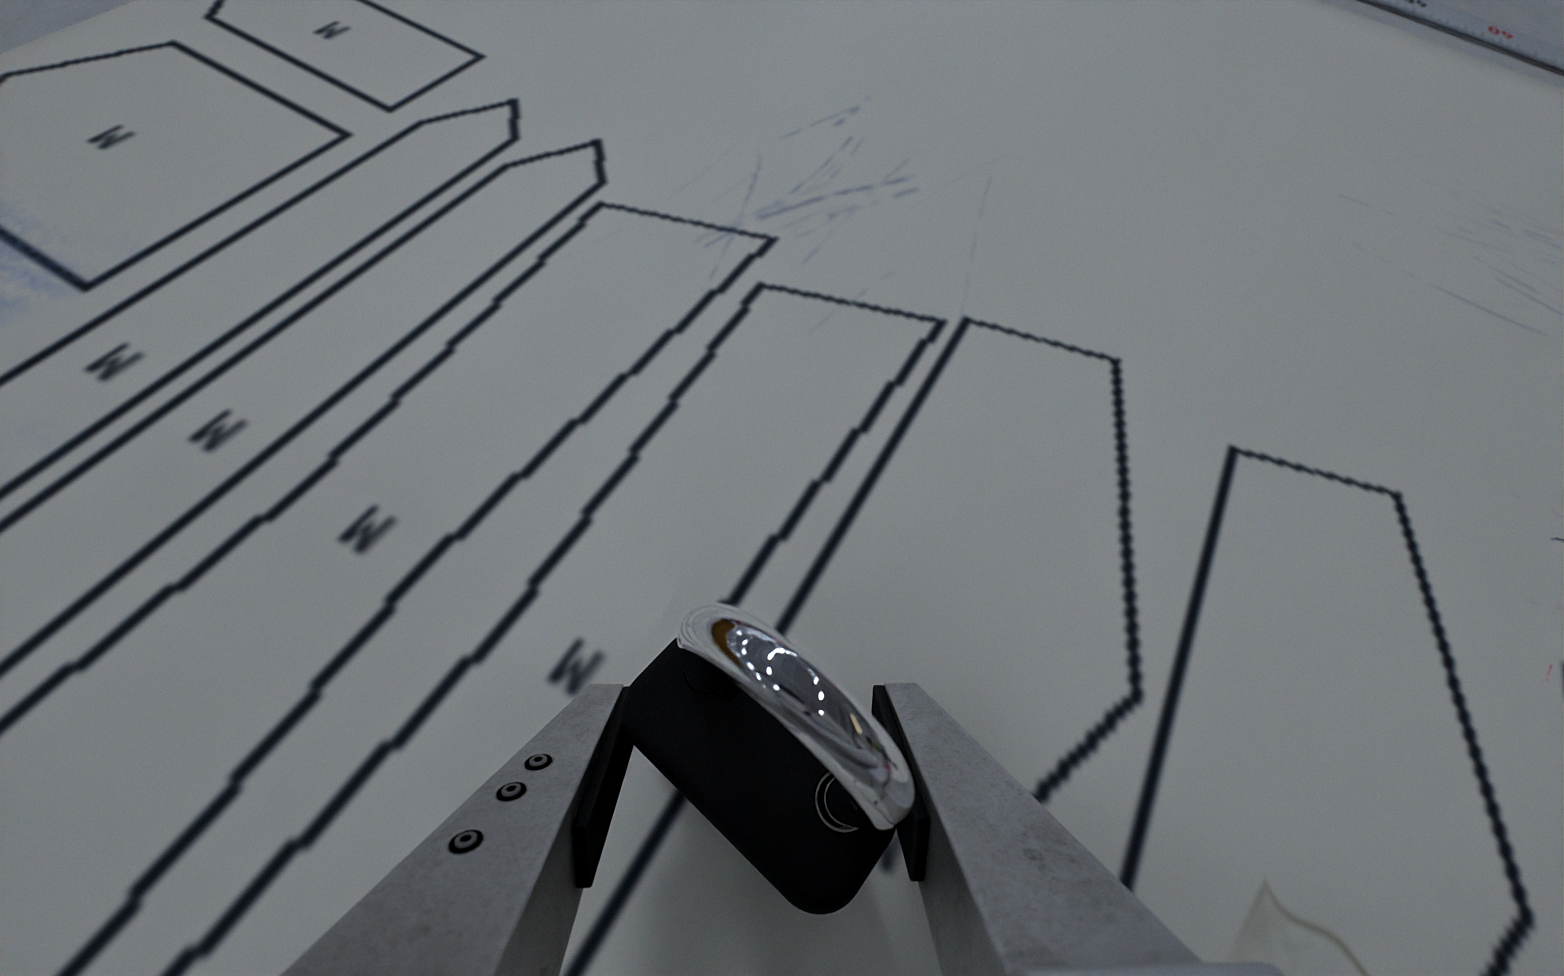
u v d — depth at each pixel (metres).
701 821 0.136
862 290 0.218
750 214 0.230
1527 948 0.141
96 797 0.127
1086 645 0.164
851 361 0.202
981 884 0.067
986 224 0.241
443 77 0.250
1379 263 0.255
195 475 0.162
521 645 0.150
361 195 0.215
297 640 0.145
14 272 0.186
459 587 0.155
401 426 0.174
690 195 0.232
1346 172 0.284
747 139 0.251
